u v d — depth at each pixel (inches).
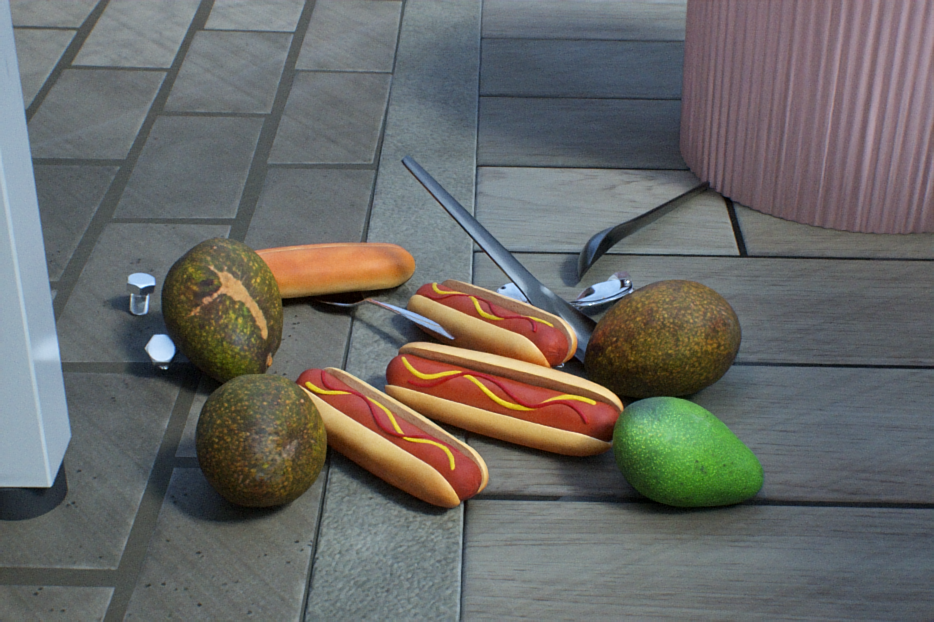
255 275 37.56
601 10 62.43
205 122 52.49
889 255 44.72
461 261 44.06
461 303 39.13
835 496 34.73
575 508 34.17
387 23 61.04
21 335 31.31
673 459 32.90
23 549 32.84
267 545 33.05
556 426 35.42
